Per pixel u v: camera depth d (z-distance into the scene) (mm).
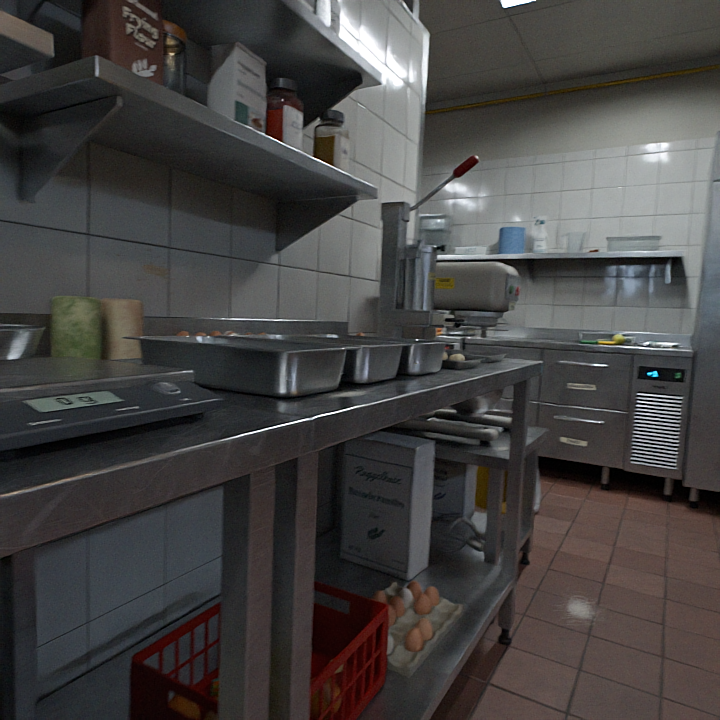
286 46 1279
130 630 1259
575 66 3661
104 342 1013
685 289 3579
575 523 2723
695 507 3024
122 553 1224
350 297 1988
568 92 3868
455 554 1926
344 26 1818
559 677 1529
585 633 1755
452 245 4352
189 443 454
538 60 3602
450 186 4335
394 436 1677
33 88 842
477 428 1896
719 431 2851
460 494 2211
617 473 3679
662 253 3388
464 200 4285
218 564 1496
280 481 642
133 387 526
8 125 951
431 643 1252
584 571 2194
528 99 4005
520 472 1619
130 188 1169
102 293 1131
